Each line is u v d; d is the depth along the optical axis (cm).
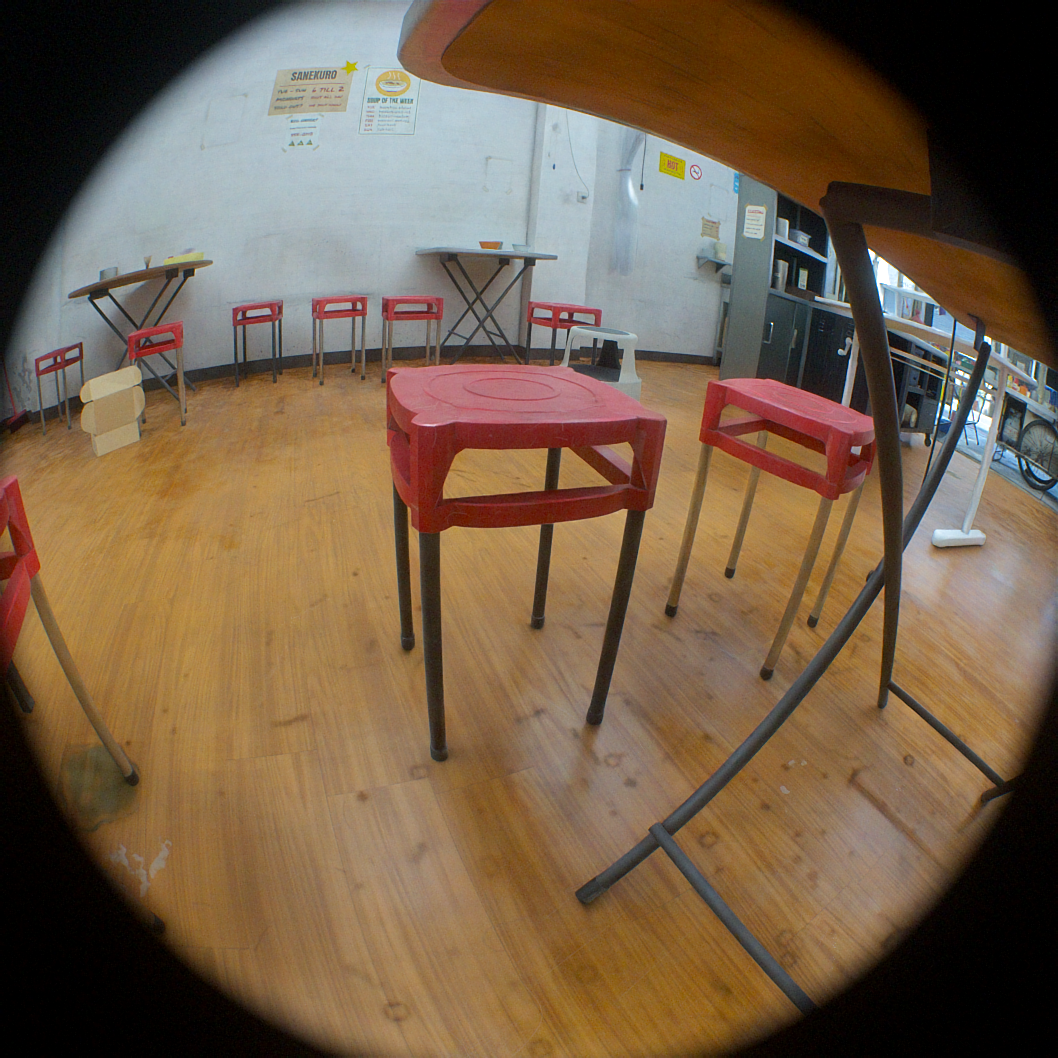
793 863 50.6
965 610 106.4
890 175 17.9
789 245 249.2
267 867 45.6
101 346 227.0
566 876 51.9
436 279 323.2
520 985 37.6
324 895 44.4
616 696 81.9
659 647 94.0
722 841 55.8
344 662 82.7
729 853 53.9
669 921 45.3
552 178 307.4
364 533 123.0
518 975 38.9
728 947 40.6
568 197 318.7
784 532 143.5
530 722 75.7
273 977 31.8
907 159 14.6
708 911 46.0
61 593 79.3
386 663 84.1
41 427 195.5
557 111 282.8
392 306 229.5
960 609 106.9
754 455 78.7
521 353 365.5
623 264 376.0
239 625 86.1
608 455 67.8
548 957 41.3
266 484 143.4
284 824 52.3
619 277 379.8
